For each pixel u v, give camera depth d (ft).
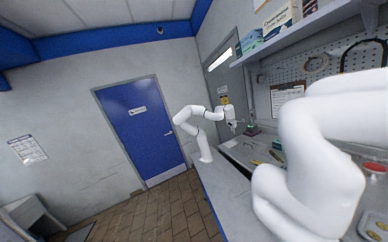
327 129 0.471
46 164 4.188
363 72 0.525
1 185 3.745
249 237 1.278
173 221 3.938
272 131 3.026
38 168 4.112
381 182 1.190
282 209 0.631
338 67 1.506
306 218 0.517
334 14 1.088
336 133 0.454
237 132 4.844
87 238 4.142
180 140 6.128
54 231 4.734
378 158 1.371
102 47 4.109
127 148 5.216
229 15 2.998
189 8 4.364
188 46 5.253
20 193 4.022
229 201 1.789
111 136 4.867
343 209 0.411
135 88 4.825
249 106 3.610
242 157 2.504
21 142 3.754
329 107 0.457
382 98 0.348
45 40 3.472
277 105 2.594
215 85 5.161
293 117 0.531
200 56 5.486
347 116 0.409
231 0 2.752
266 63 2.565
